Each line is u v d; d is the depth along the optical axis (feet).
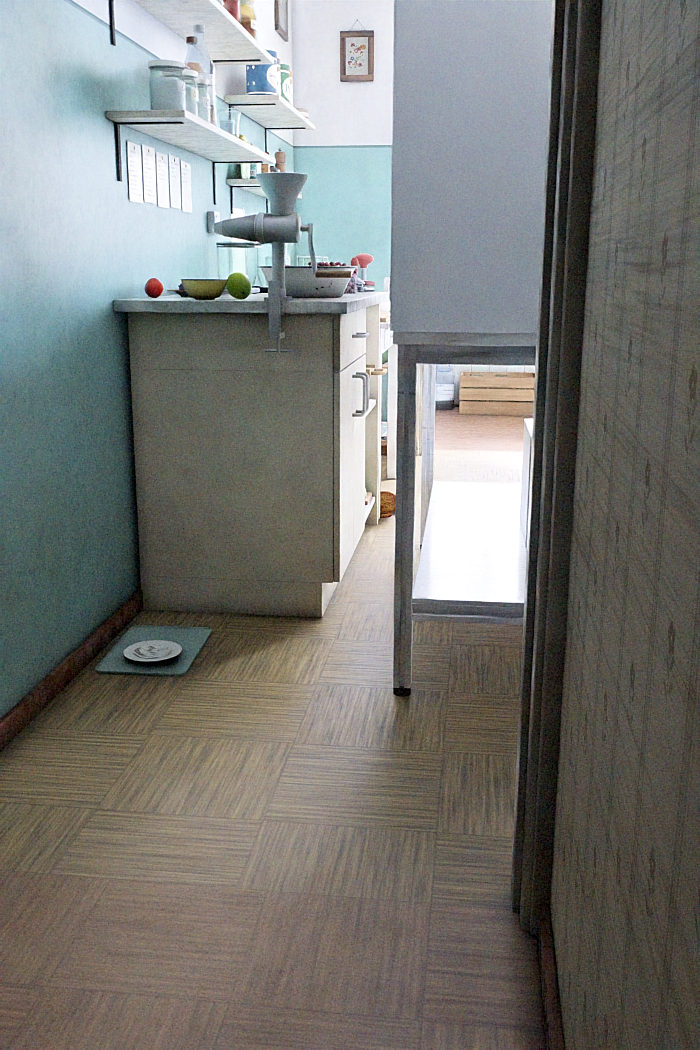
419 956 4.647
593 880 3.214
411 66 6.389
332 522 8.934
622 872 2.641
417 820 5.795
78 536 7.897
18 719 6.826
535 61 6.301
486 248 6.600
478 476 15.452
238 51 10.696
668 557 2.165
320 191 16.306
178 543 9.159
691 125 2.075
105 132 8.177
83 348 7.871
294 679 7.781
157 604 9.334
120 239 8.597
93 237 7.999
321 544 8.995
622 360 2.955
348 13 15.623
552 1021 3.996
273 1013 4.288
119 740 6.765
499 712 7.213
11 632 6.796
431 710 7.242
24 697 6.996
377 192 16.202
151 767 6.400
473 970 4.555
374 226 16.333
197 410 8.842
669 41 2.360
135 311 8.435
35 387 7.039
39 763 6.447
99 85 8.018
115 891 5.124
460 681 7.754
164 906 5.005
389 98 15.843
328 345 8.567
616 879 2.739
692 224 2.032
